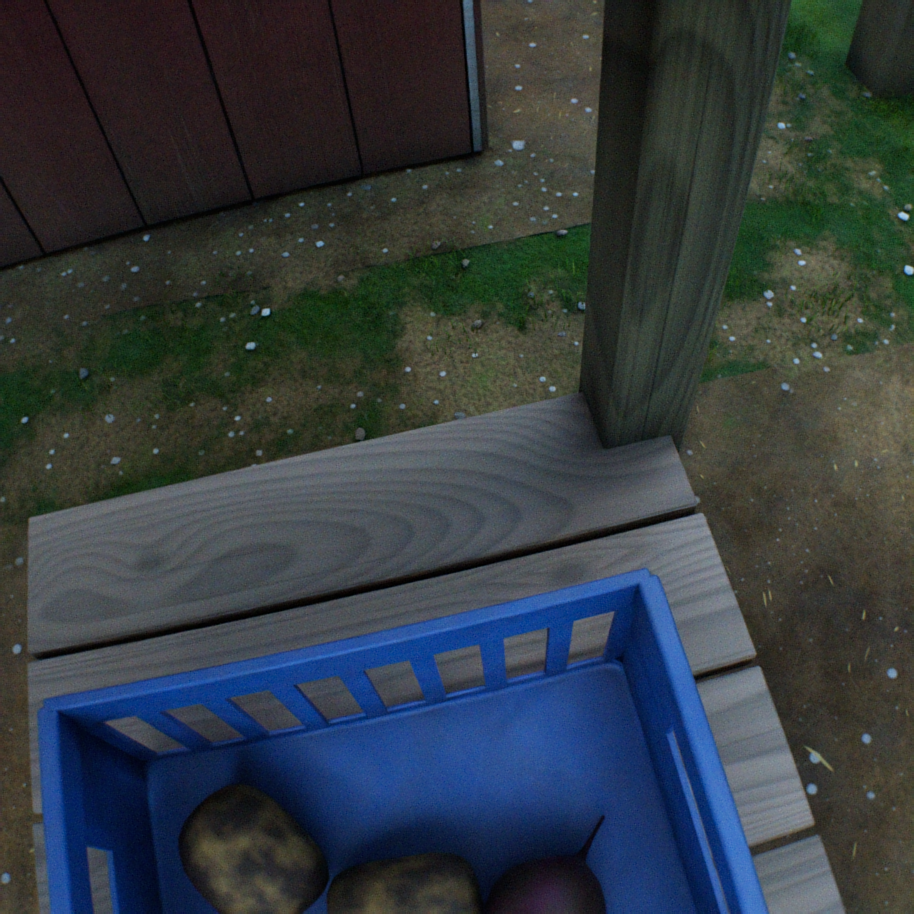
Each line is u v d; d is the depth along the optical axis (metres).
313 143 0.998
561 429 0.607
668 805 0.459
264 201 1.061
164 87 0.882
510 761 0.491
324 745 0.502
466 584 0.553
